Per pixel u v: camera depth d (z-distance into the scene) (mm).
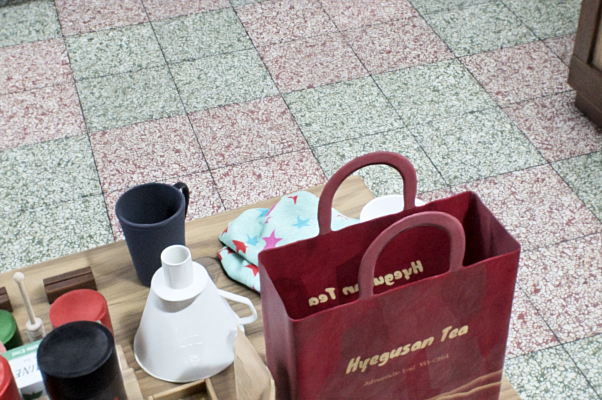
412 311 932
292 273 983
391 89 2944
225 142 2758
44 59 3147
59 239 2453
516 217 2460
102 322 1131
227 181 2616
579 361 2085
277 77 3020
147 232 1193
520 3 3334
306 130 2791
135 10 3389
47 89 3006
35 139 2798
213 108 2896
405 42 3160
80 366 849
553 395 2016
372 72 3024
